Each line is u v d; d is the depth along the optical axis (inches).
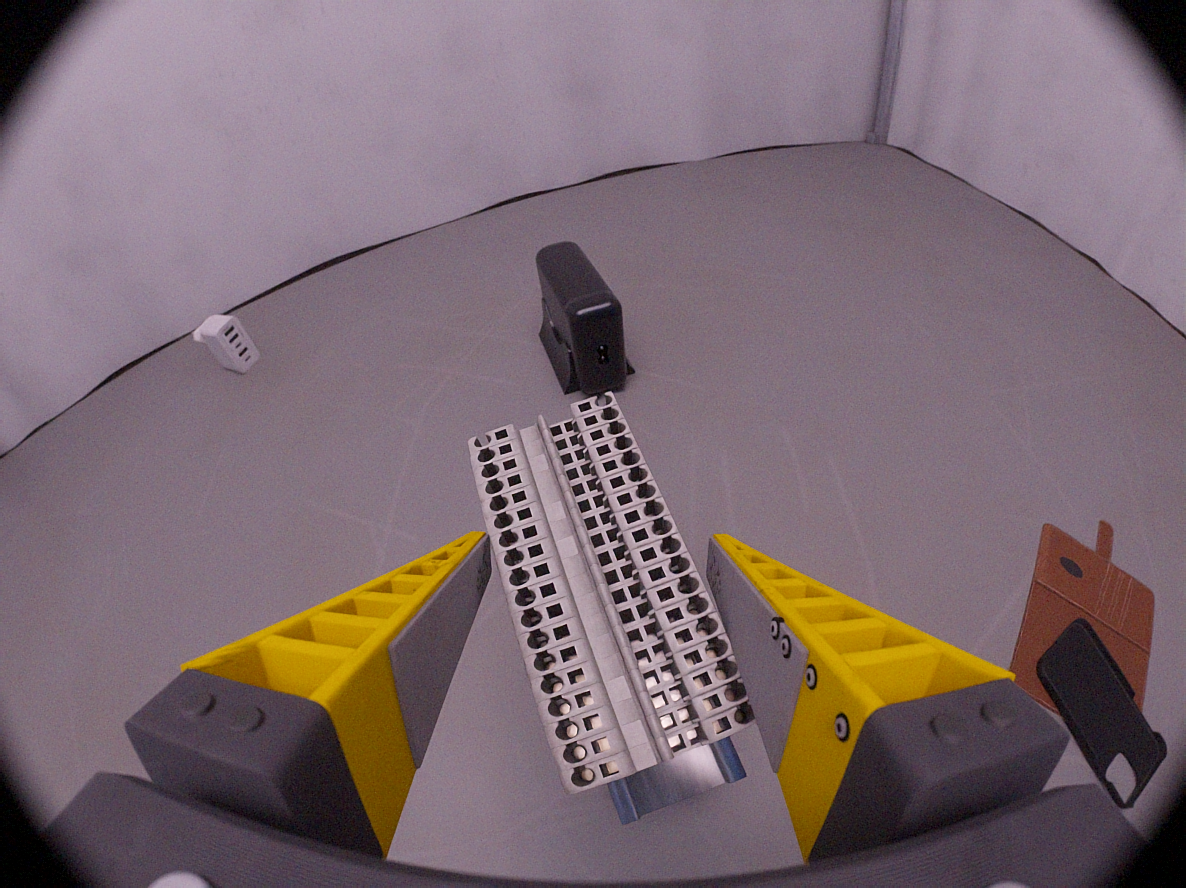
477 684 8.64
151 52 10.42
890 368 12.93
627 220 19.87
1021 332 13.62
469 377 14.22
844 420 11.87
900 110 24.64
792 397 12.53
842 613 2.96
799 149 25.50
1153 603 7.03
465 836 6.80
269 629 2.32
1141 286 14.82
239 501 12.04
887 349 13.46
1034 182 18.71
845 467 10.96
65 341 15.72
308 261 20.76
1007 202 20.84
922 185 22.01
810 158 24.40
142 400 16.24
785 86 23.06
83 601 9.99
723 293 15.78
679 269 16.94
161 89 11.70
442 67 16.67
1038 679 6.95
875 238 17.90
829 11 19.53
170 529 11.59
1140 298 32.09
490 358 14.67
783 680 2.63
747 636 3.42
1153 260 13.62
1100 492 9.33
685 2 17.56
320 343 16.49
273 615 9.75
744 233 18.45
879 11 19.97
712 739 3.44
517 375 14.05
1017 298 14.93
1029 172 18.62
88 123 10.52
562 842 6.70
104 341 17.29
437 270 18.74
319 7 12.61
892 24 20.36
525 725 8.09
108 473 13.56
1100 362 12.39
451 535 10.84
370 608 2.98
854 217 19.20
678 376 13.40
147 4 9.01
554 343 13.86
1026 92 15.99
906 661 2.15
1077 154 15.27
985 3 14.98
